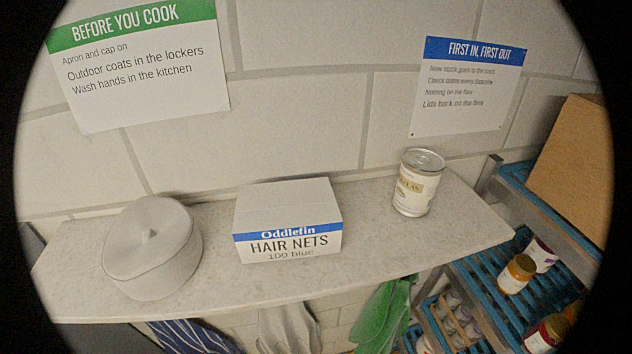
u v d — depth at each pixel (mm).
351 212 463
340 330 1102
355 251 388
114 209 449
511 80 477
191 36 315
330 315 961
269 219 349
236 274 353
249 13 319
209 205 481
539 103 545
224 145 431
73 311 274
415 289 1013
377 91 436
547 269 693
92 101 323
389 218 447
